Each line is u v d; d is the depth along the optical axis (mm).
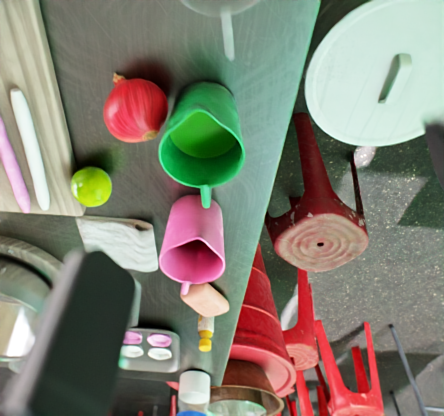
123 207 559
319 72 801
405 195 1578
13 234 615
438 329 2233
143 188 532
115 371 83
